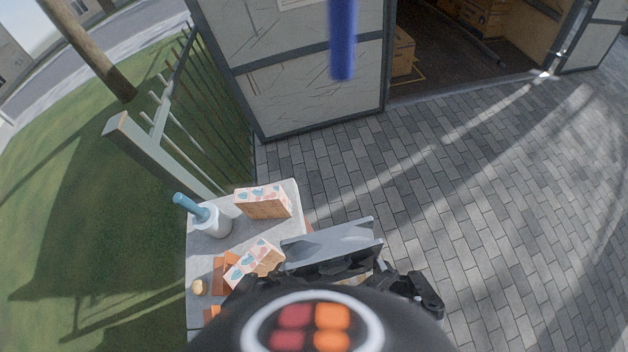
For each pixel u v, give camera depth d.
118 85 2.719
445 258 1.269
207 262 0.661
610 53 2.065
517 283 1.089
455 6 2.707
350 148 1.811
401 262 1.308
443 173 1.568
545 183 1.366
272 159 1.874
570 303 0.926
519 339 0.922
